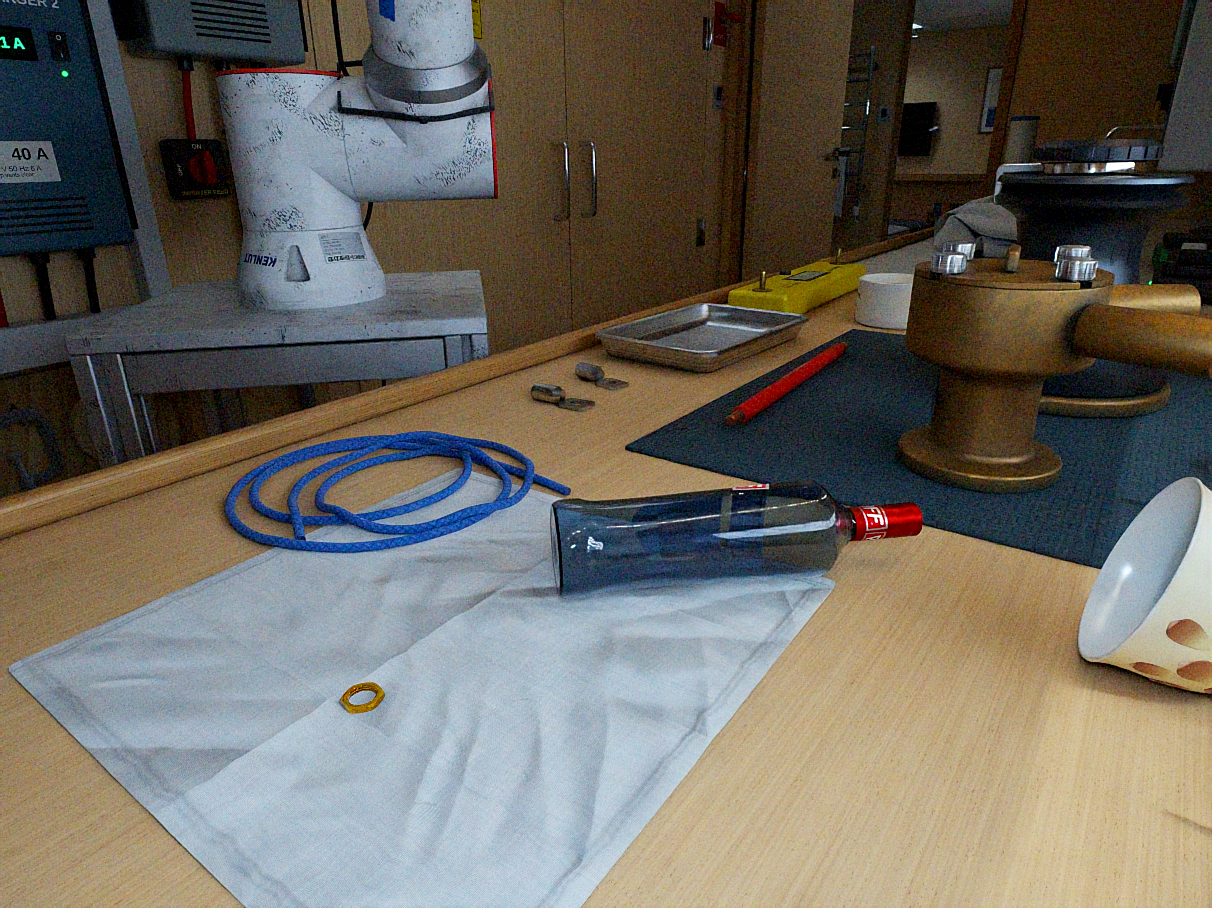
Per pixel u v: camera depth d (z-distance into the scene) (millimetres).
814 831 200
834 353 627
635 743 230
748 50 2457
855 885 185
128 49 1113
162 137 1187
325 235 731
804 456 439
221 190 1242
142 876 190
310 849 196
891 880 186
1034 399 390
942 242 1266
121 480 399
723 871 189
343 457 446
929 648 273
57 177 1009
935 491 391
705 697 249
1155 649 229
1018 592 306
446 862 192
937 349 380
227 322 676
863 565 328
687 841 198
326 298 735
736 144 2547
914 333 396
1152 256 1249
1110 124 1938
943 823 202
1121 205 460
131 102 1143
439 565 333
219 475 434
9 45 939
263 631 288
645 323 719
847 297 935
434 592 312
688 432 480
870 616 292
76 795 215
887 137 3862
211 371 661
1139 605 275
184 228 1243
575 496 400
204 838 200
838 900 181
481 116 709
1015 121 1816
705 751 227
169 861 194
